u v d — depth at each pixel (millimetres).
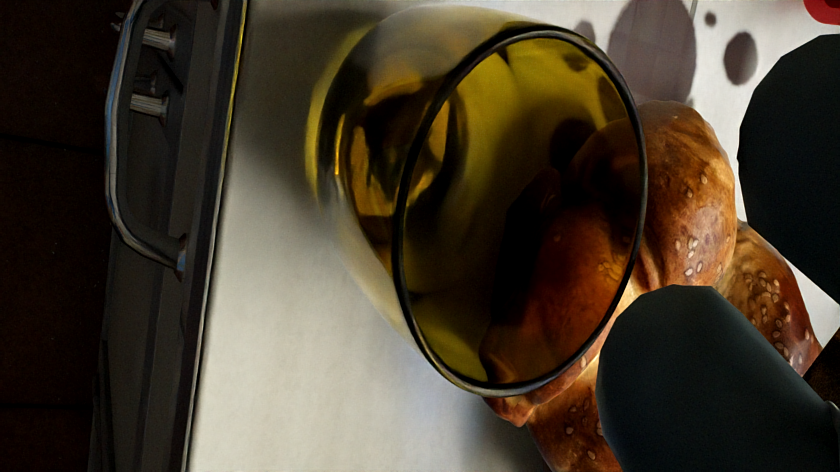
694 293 95
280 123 228
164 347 394
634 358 92
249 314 237
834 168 73
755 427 85
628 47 284
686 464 87
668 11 289
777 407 85
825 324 390
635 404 90
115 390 718
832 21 308
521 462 308
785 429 85
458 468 293
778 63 82
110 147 323
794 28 326
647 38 287
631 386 91
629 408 91
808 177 75
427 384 276
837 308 392
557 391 236
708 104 312
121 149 326
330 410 259
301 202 237
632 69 287
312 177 237
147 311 533
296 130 231
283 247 237
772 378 88
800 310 267
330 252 246
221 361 236
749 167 81
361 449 269
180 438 242
